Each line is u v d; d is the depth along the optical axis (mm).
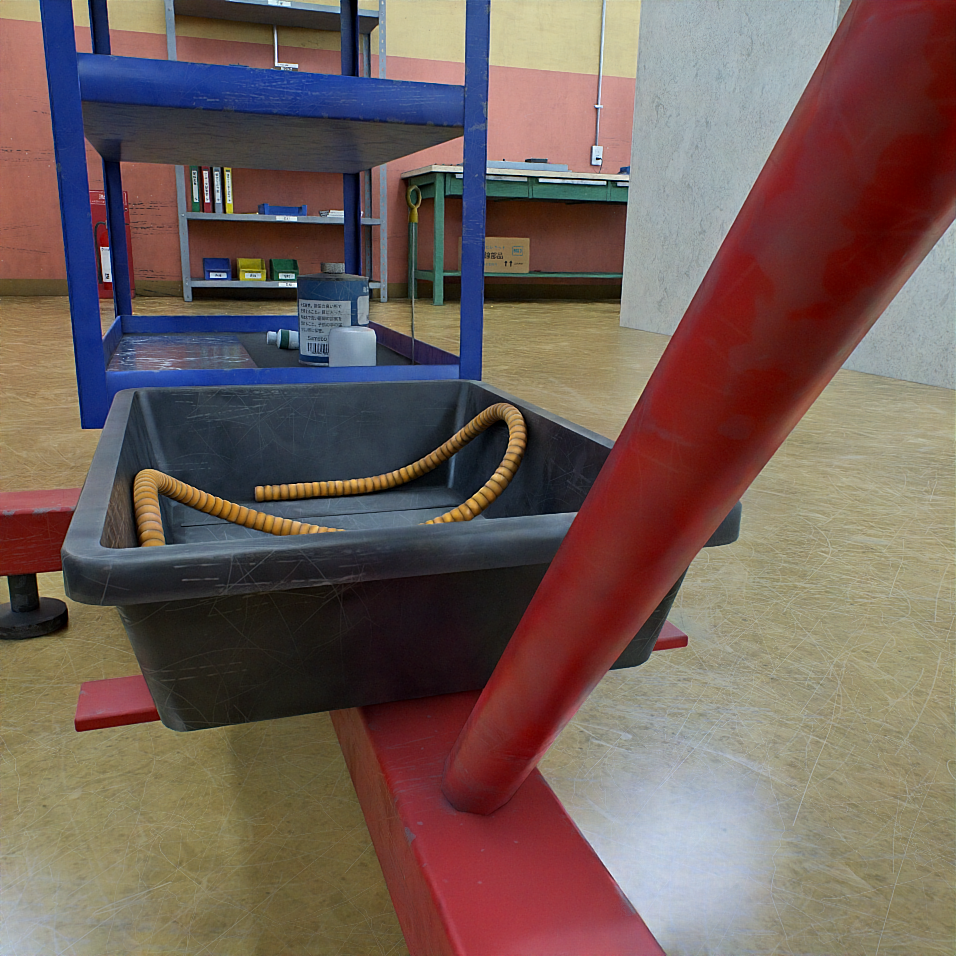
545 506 637
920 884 511
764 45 3068
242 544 369
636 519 207
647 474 198
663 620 476
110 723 427
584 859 344
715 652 798
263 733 650
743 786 599
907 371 2553
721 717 687
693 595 928
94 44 1587
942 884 511
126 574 350
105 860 515
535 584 435
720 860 526
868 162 133
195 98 952
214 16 5125
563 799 580
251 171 5458
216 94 957
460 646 438
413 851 351
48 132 5065
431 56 5630
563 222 6188
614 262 6388
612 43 5983
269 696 415
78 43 5004
